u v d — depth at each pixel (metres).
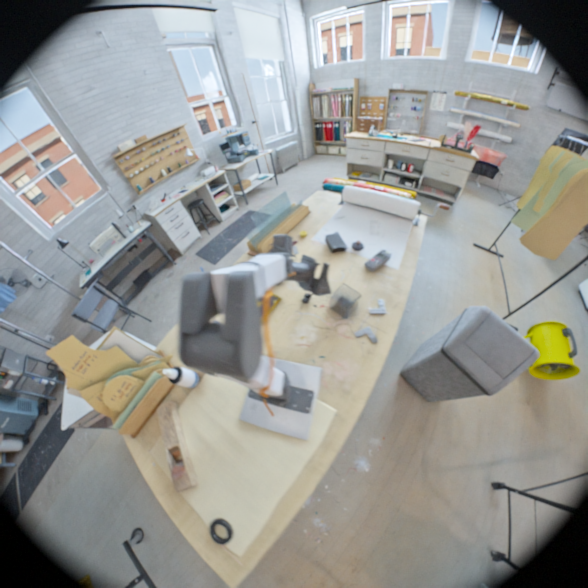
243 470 0.384
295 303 0.684
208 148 2.500
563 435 0.546
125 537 0.623
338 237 0.813
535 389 0.822
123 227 2.015
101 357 0.417
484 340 0.570
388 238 0.821
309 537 0.678
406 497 0.727
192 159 2.358
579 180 0.425
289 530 0.718
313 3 1.671
